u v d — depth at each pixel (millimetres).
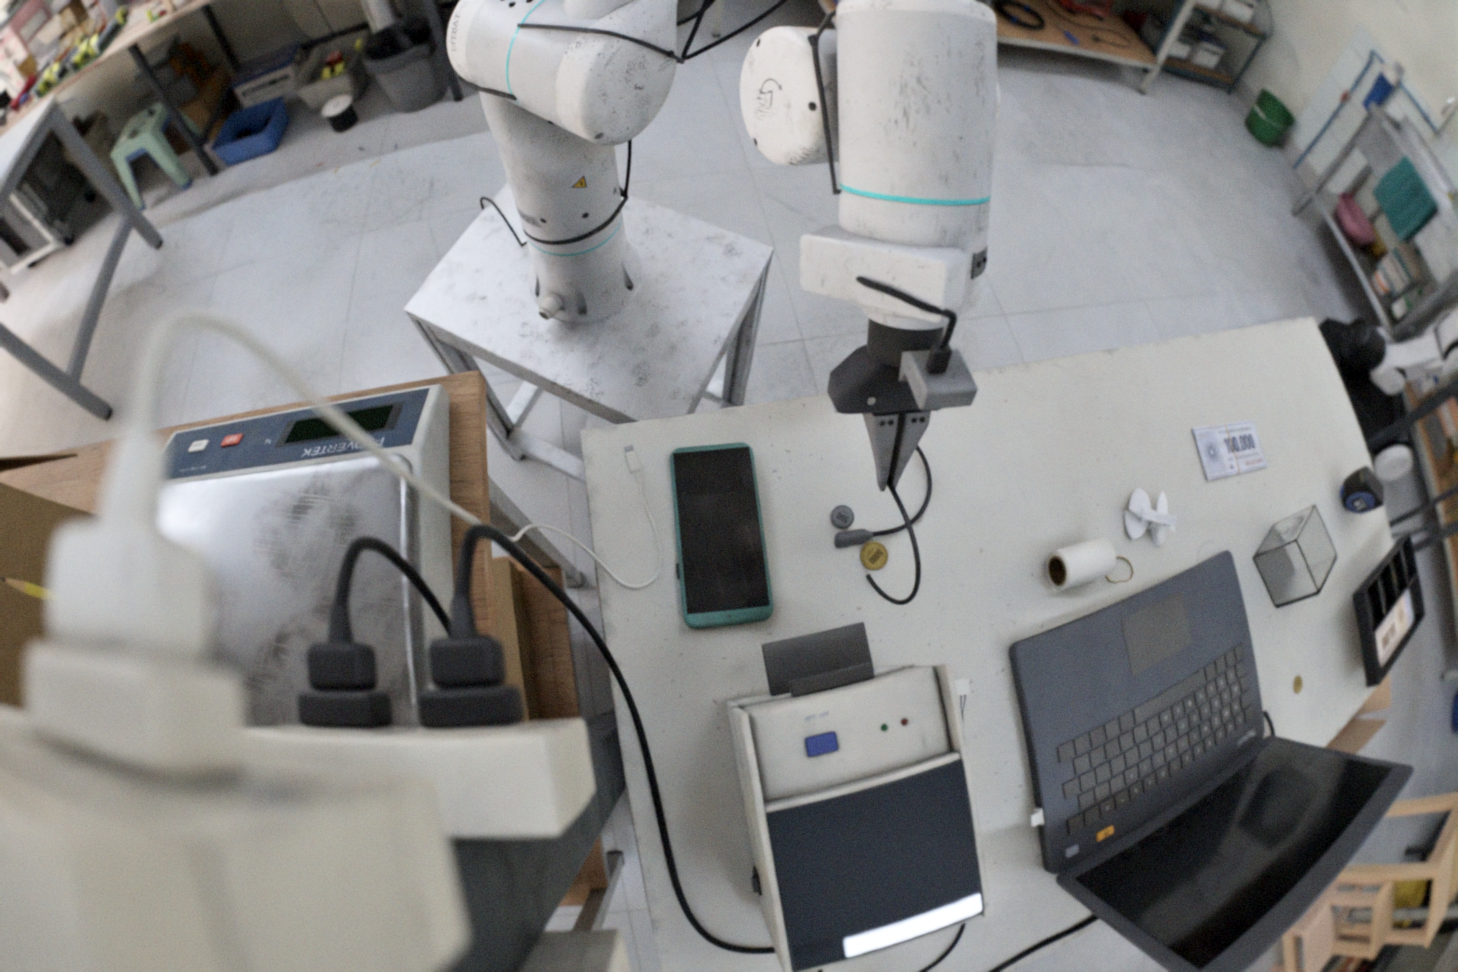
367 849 52
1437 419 1092
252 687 314
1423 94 898
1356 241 1485
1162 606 448
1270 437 538
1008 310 1508
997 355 1447
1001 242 1614
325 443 430
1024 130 1860
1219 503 506
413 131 1842
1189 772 371
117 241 1425
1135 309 1522
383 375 1431
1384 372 1096
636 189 1683
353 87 1886
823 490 527
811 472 535
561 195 598
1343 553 459
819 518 517
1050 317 1501
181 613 55
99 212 1831
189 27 1683
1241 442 533
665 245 842
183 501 369
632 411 733
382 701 182
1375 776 185
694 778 424
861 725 335
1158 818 350
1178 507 507
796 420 556
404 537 365
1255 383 572
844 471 535
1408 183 1000
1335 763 246
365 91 1979
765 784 321
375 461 386
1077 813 373
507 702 178
